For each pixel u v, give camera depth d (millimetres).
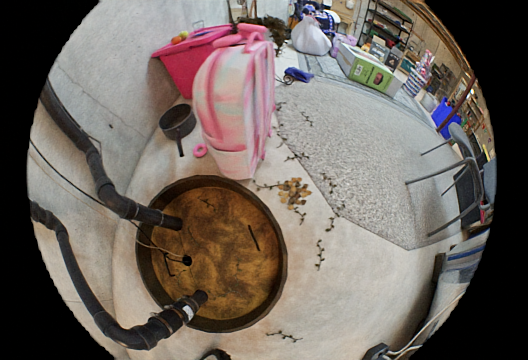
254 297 449
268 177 581
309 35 1039
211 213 609
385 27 1210
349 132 701
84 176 270
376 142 679
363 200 530
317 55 1288
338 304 344
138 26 254
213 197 643
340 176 582
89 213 287
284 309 355
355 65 885
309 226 493
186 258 736
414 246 393
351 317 301
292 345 265
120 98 396
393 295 302
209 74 239
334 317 316
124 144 501
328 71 1064
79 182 240
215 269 500
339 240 463
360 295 346
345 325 285
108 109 346
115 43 199
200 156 618
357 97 883
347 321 294
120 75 337
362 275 388
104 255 324
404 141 704
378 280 363
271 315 344
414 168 603
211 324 341
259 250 516
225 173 505
